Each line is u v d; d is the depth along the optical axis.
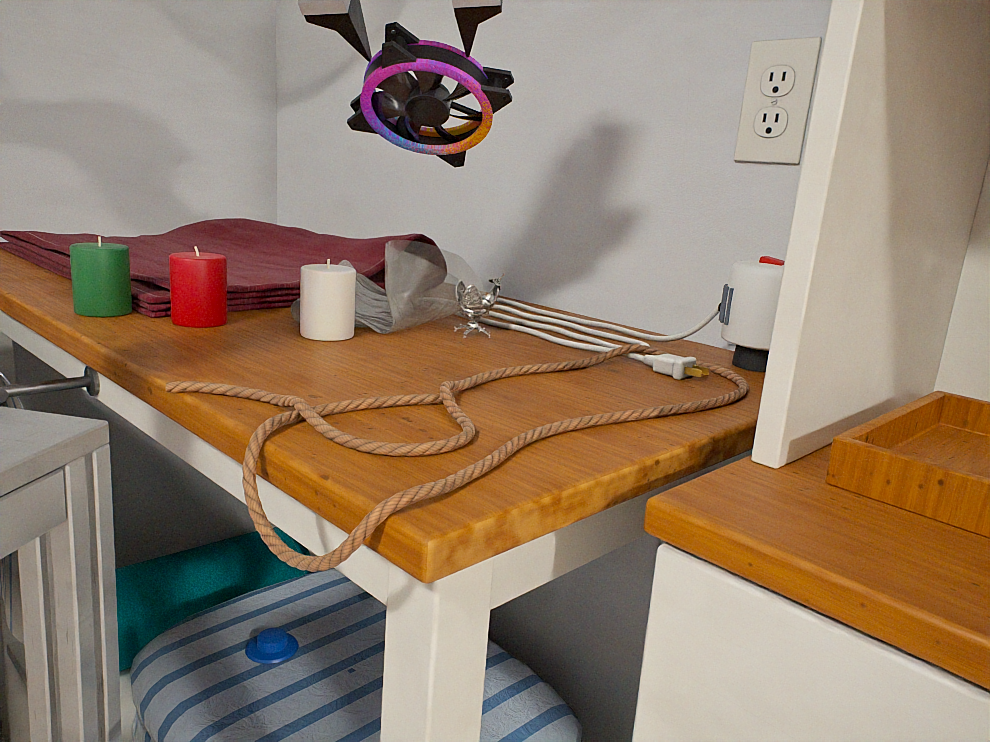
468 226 1.113
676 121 0.857
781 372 0.477
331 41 1.289
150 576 1.203
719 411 0.603
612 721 1.038
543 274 1.023
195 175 1.360
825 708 0.376
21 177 1.182
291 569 1.304
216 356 0.650
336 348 0.706
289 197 1.445
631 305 0.930
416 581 0.435
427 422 0.527
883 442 0.511
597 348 0.756
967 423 0.579
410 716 0.456
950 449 0.535
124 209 1.292
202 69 1.329
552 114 0.979
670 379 0.687
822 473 0.489
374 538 0.397
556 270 1.007
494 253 1.083
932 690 0.341
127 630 1.145
